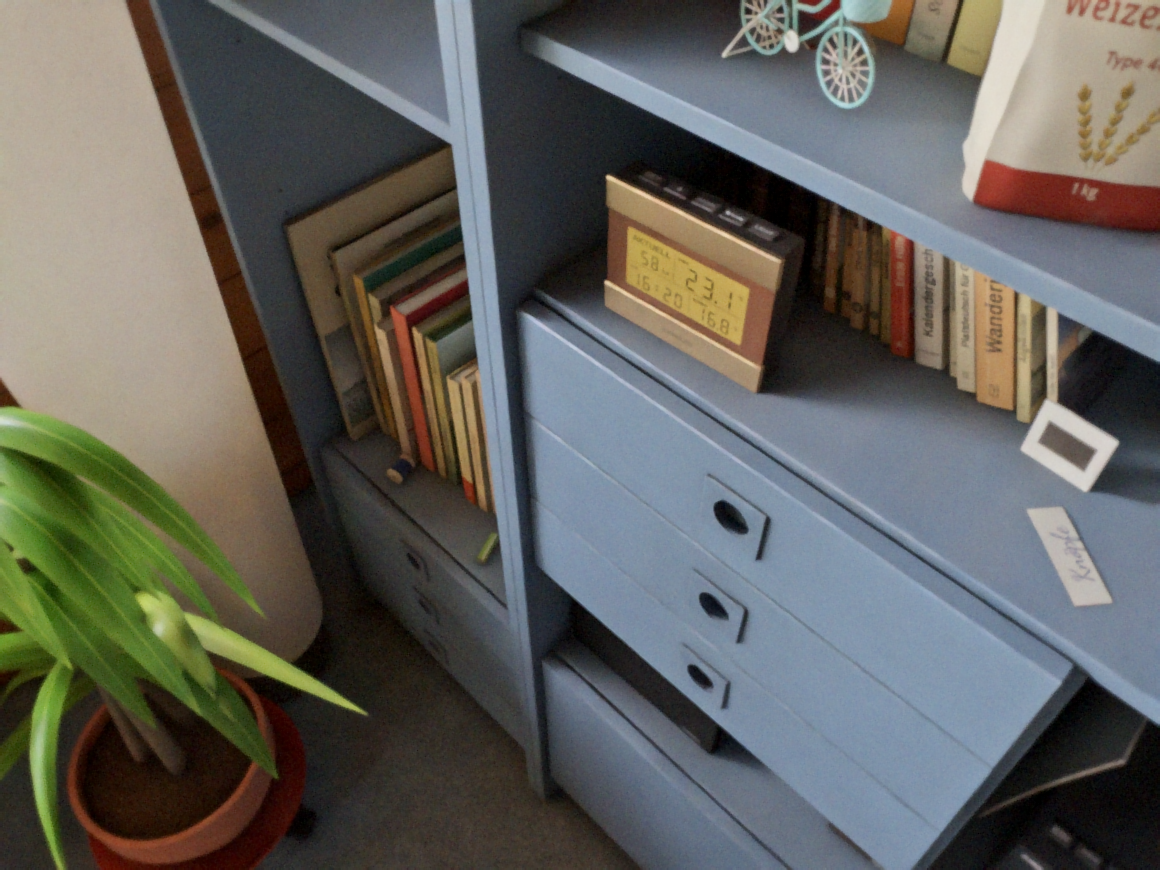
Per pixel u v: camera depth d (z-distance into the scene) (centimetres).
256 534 135.4
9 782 159.1
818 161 50.3
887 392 69.3
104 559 84.8
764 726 85.2
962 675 60.5
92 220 91.0
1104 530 60.7
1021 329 63.1
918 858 77.6
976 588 58.5
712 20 61.8
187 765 138.9
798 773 85.3
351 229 126.0
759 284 62.7
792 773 86.2
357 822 154.4
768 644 76.7
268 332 127.3
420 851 151.2
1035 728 61.5
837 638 68.8
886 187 48.6
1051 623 56.2
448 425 130.9
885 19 58.9
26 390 105.0
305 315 130.4
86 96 84.7
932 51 57.5
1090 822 73.2
